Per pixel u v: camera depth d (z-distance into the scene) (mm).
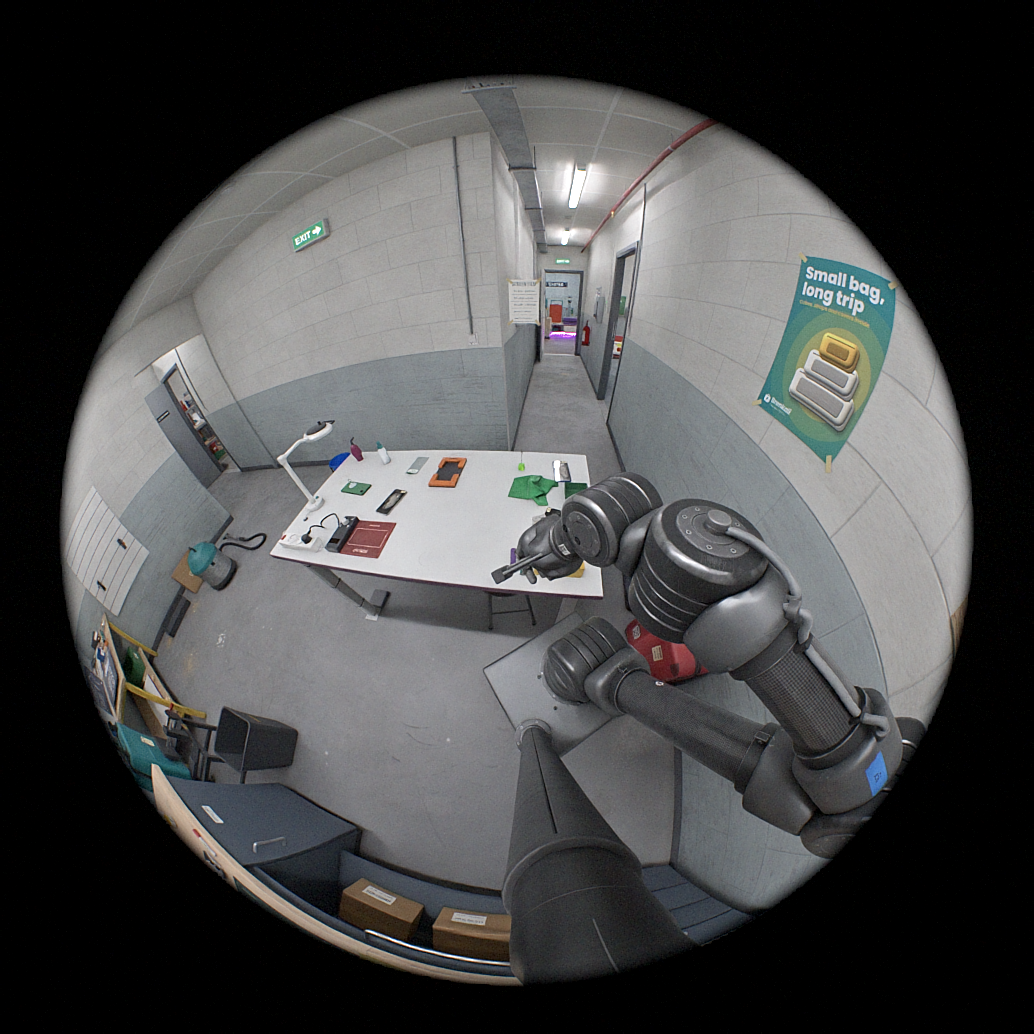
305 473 2642
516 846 60
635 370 1967
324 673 1212
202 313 997
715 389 919
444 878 550
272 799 511
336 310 1376
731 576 109
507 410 2121
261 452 2605
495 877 572
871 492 279
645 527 167
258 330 1370
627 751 961
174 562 1379
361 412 2137
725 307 719
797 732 78
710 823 485
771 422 619
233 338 1356
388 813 759
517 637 1389
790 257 286
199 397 1804
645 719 254
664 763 893
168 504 1294
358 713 1085
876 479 261
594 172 885
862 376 238
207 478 2722
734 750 142
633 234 1478
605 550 190
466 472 1094
